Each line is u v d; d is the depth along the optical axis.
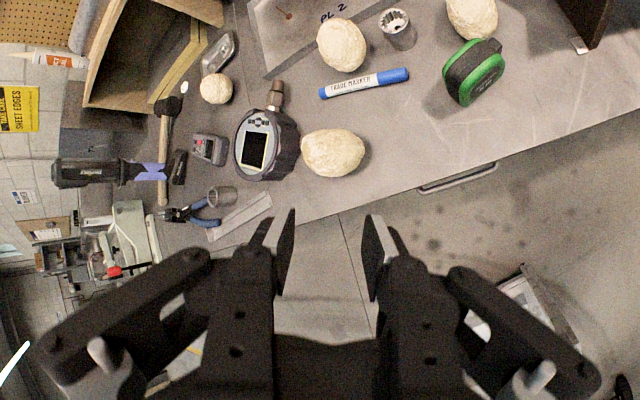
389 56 0.307
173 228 0.646
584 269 0.711
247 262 0.068
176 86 0.618
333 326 1.395
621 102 0.150
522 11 0.204
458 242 1.028
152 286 0.051
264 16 0.422
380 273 0.084
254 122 0.374
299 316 1.524
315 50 0.367
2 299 1.655
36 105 0.493
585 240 0.713
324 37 0.288
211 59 0.511
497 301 0.057
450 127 0.277
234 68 0.471
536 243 0.843
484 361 0.053
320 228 1.397
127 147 0.743
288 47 0.393
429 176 0.295
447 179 1.041
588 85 0.175
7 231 1.106
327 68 0.358
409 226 1.143
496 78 0.230
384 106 0.318
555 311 0.456
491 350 0.052
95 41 0.373
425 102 0.290
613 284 0.613
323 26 0.293
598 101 0.171
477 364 0.055
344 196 0.357
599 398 0.535
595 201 0.682
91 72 0.404
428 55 0.280
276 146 0.346
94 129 0.556
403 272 0.070
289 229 0.099
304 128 0.385
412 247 1.140
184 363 2.751
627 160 0.568
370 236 0.101
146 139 0.754
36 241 1.789
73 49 0.342
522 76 0.223
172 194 0.636
